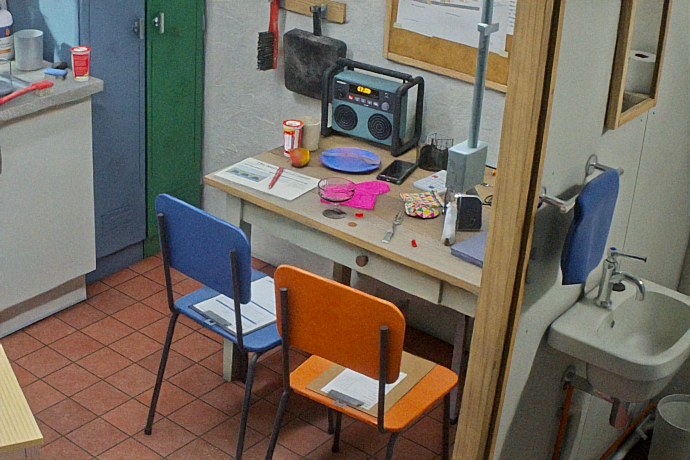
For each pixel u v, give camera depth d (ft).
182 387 12.136
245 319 10.550
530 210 7.066
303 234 10.701
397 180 11.131
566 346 7.963
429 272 9.590
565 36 6.713
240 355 12.195
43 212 12.541
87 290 14.037
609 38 7.275
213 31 14.152
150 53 13.552
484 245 9.792
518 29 6.554
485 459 7.993
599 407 9.883
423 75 12.118
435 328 13.155
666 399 10.578
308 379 9.669
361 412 9.231
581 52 6.978
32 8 13.117
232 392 12.072
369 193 10.868
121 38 13.102
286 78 13.221
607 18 7.146
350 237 10.108
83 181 12.856
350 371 9.773
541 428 8.779
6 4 13.478
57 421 11.494
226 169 11.342
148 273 14.485
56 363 12.496
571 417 9.126
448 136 12.149
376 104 11.738
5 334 12.996
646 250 9.418
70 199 12.794
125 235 14.308
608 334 8.360
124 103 13.506
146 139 14.038
